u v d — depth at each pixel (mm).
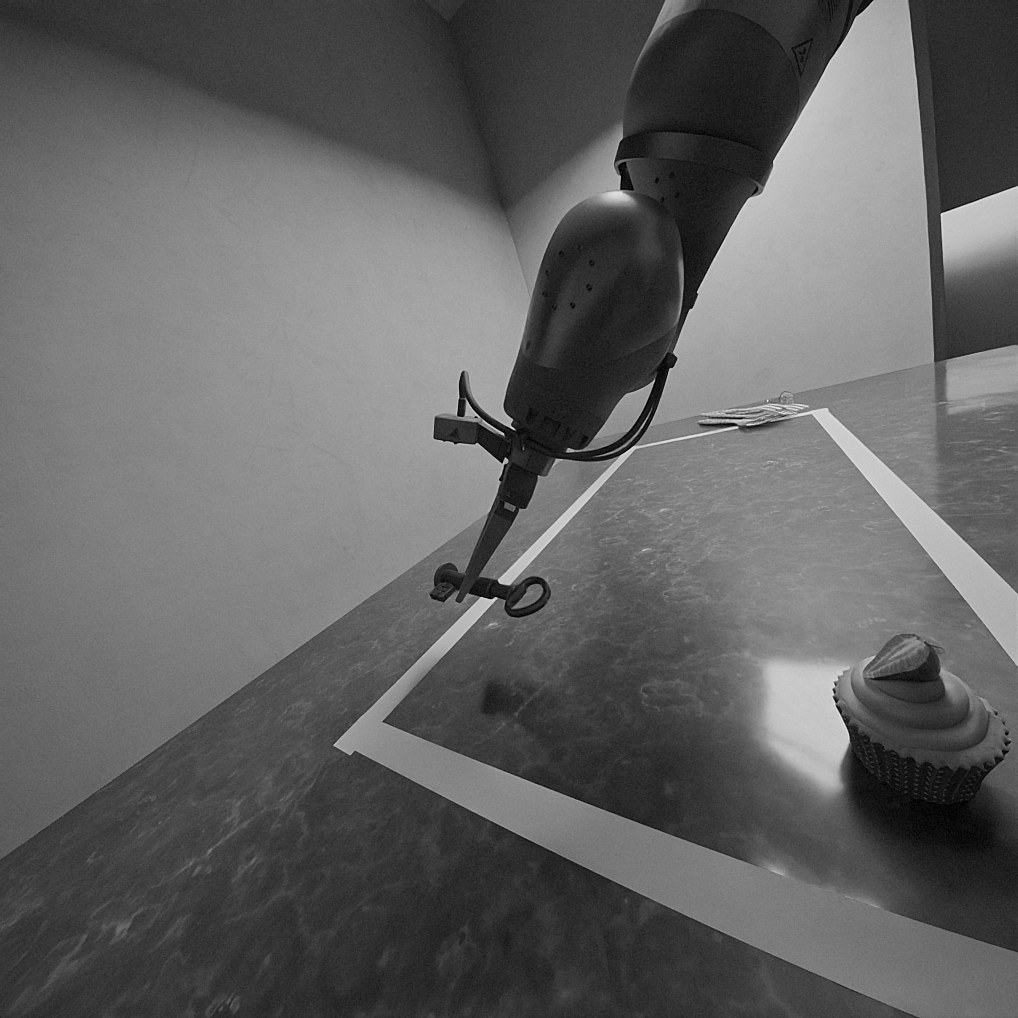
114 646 551
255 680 517
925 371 956
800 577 364
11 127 506
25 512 495
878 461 548
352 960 187
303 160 871
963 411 621
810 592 340
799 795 196
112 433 574
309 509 809
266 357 769
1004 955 124
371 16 1080
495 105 1420
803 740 222
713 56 222
